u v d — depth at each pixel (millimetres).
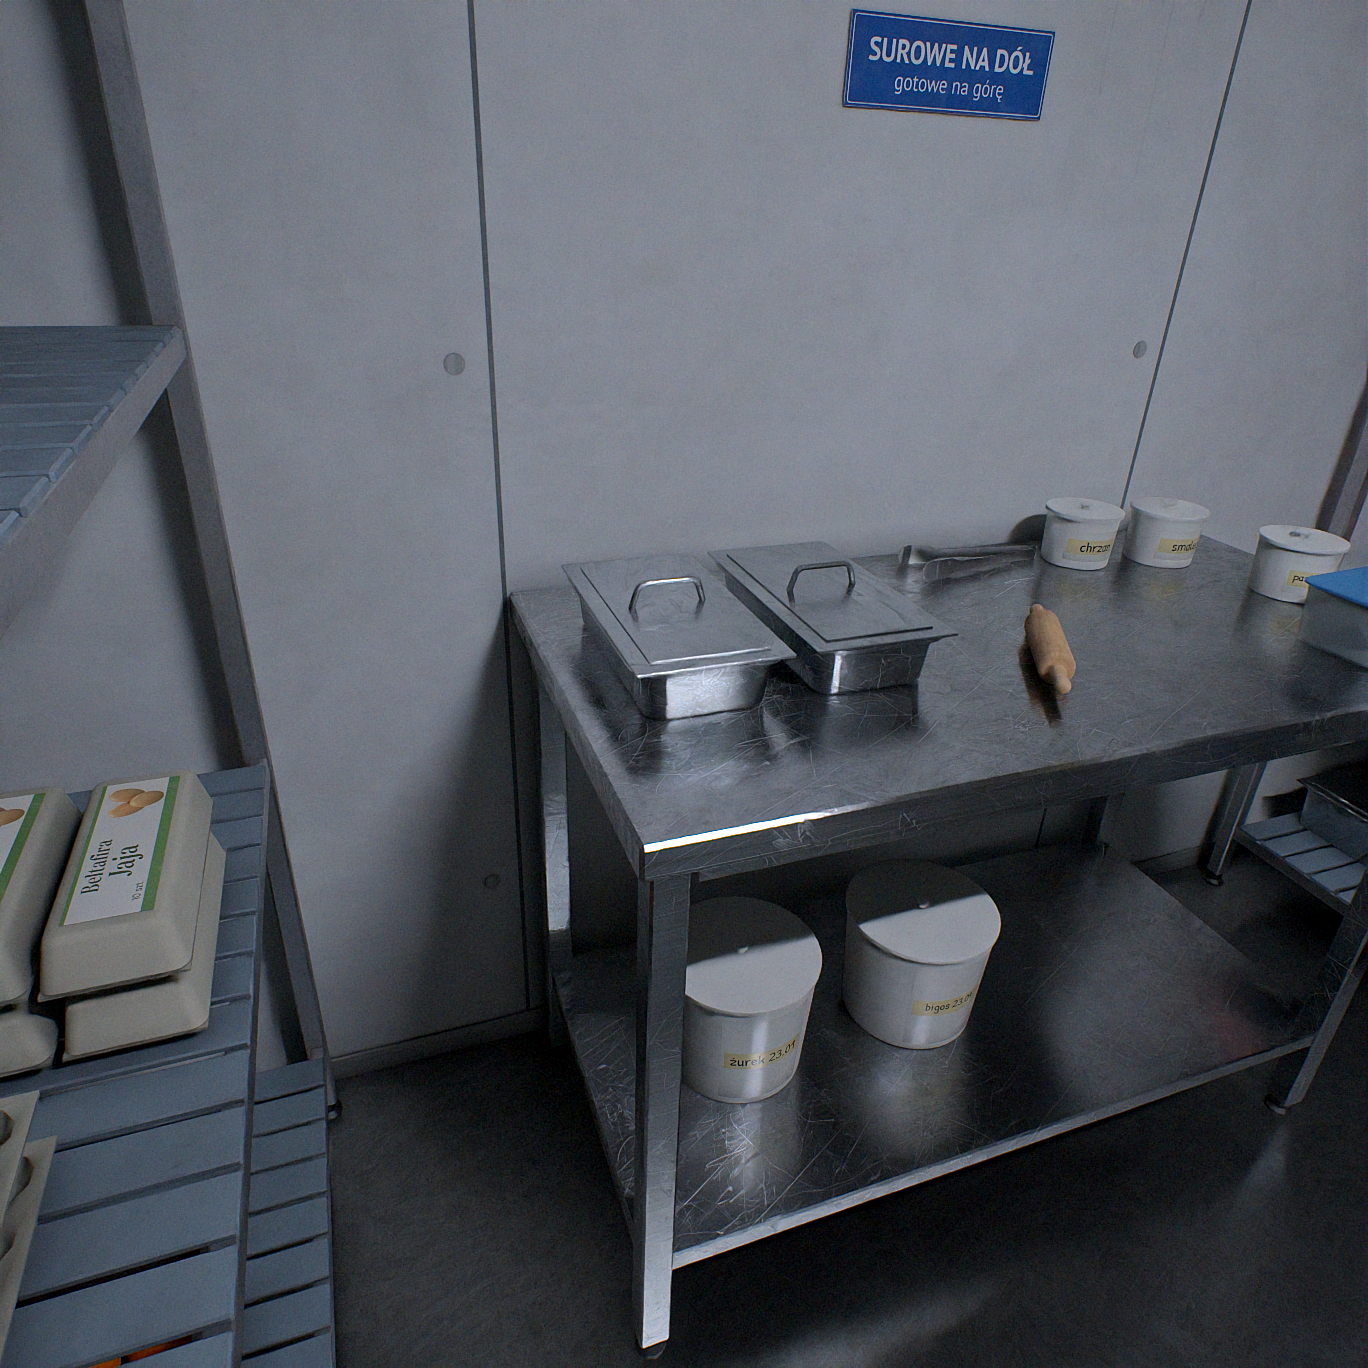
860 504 1435
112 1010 748
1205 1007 1516
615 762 908
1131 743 974
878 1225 1377
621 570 1174
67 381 663
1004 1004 1507
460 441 1188
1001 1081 1374
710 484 1333
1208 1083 1623
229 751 1262
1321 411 1685
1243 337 1549
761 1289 1291
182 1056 780
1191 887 2096
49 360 736
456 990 1582
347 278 1065
